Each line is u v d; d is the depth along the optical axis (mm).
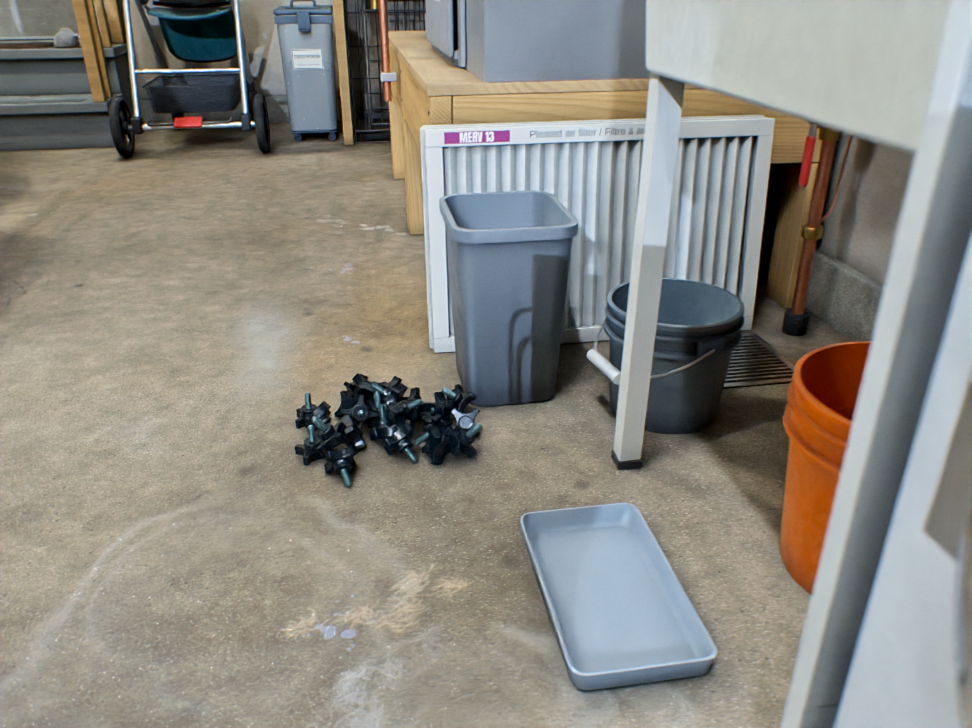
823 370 939
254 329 1574
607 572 926
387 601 891
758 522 1015
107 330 1573
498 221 1346
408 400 1207
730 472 1117
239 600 893
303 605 886
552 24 1346
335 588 910
